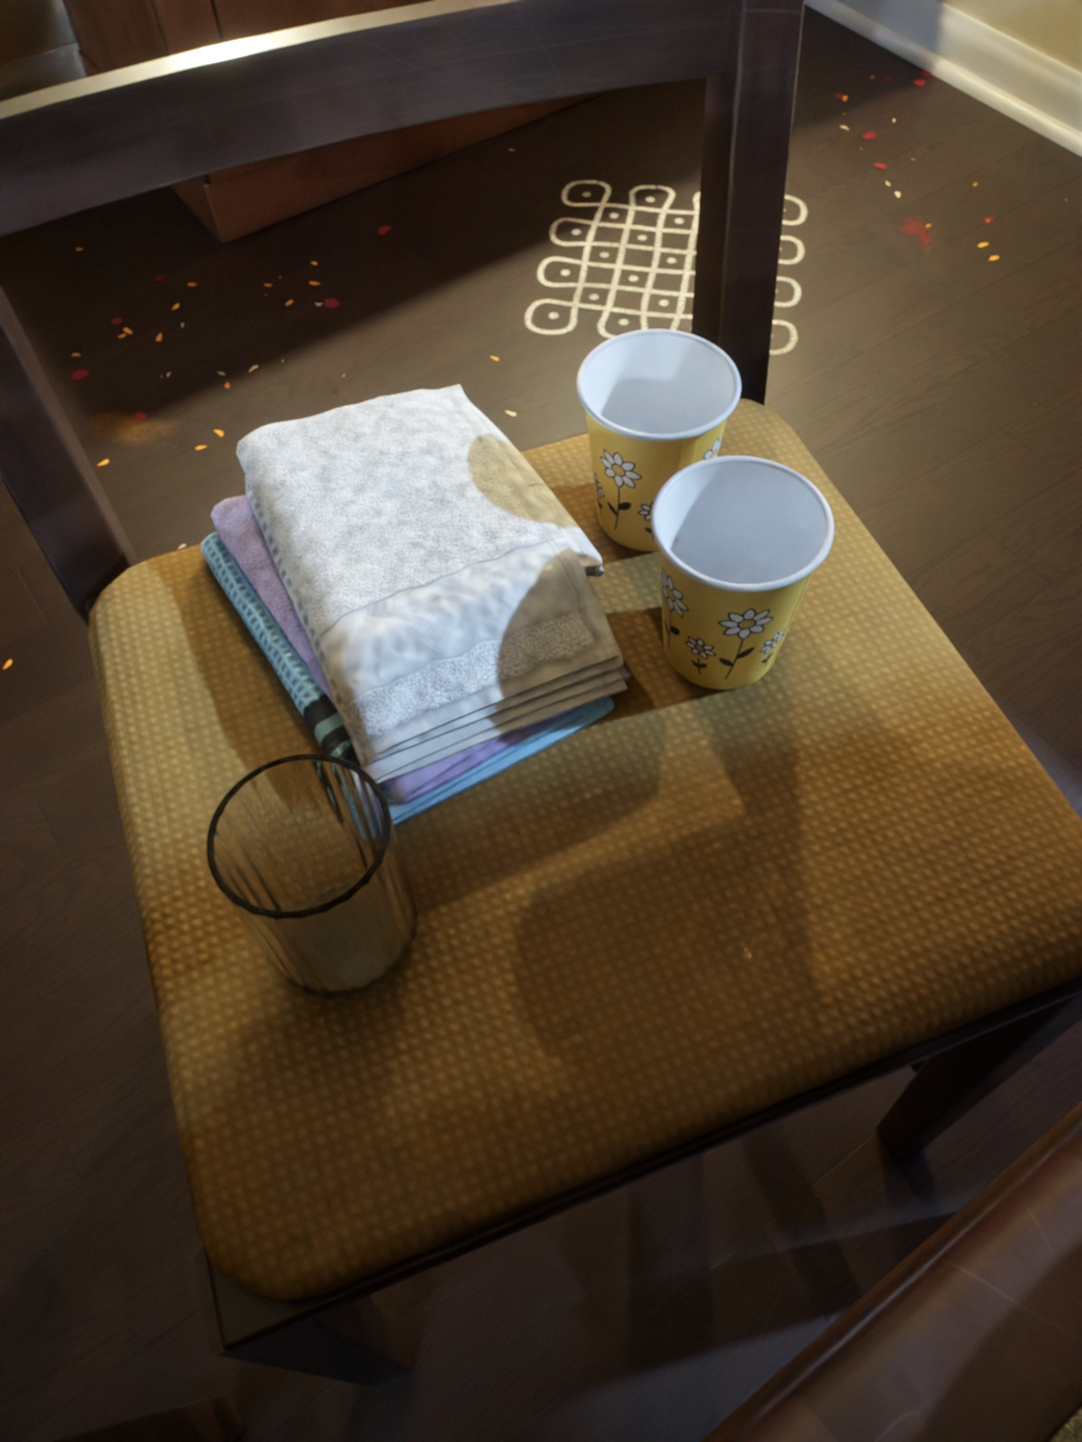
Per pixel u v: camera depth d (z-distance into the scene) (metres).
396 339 1.420
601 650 0.516
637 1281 0.811
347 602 0.505
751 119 0.558
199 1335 0.798
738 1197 0.841
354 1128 0.426
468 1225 0.418
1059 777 1.038
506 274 1.491
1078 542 1.201
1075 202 1.553
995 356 1.374
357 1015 0.450
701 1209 0.837
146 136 0.486
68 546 0.595
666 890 0.477
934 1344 0.133
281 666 0.535
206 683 0.545
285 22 1.380
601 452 0.536
